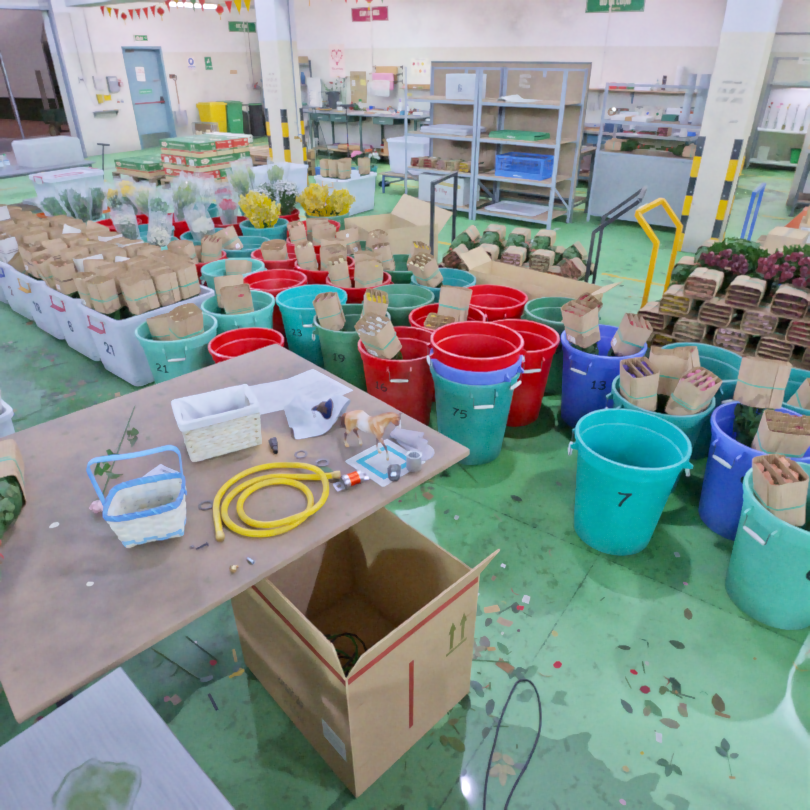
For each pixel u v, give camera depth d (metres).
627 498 2.273
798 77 10.703
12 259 4.247
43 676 1.134
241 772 1.707
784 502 1.928
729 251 3.397
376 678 1.470
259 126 15.509
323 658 1.428
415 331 3.301
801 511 1.945
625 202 4.389
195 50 14.033
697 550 2.486
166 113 14.096
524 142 6.760
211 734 1.805
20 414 3.437
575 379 3.152
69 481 1.666
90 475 1.365
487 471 2.968
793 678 1.961
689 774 1.697
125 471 1.707
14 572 1.367
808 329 3.097
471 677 1.977
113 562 1.397
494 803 1.635
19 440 1.845
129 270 3.803
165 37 13.361
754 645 2.077
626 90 8.819
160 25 13.186
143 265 3.743
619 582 2.336
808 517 2.239
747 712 1.860
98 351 3.854
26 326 4.583
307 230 4.972
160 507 1.380
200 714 1.861
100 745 1.019
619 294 5.186
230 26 14.563
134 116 13.349
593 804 1.630
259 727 1.826
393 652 1.481
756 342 3.588
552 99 6.934
